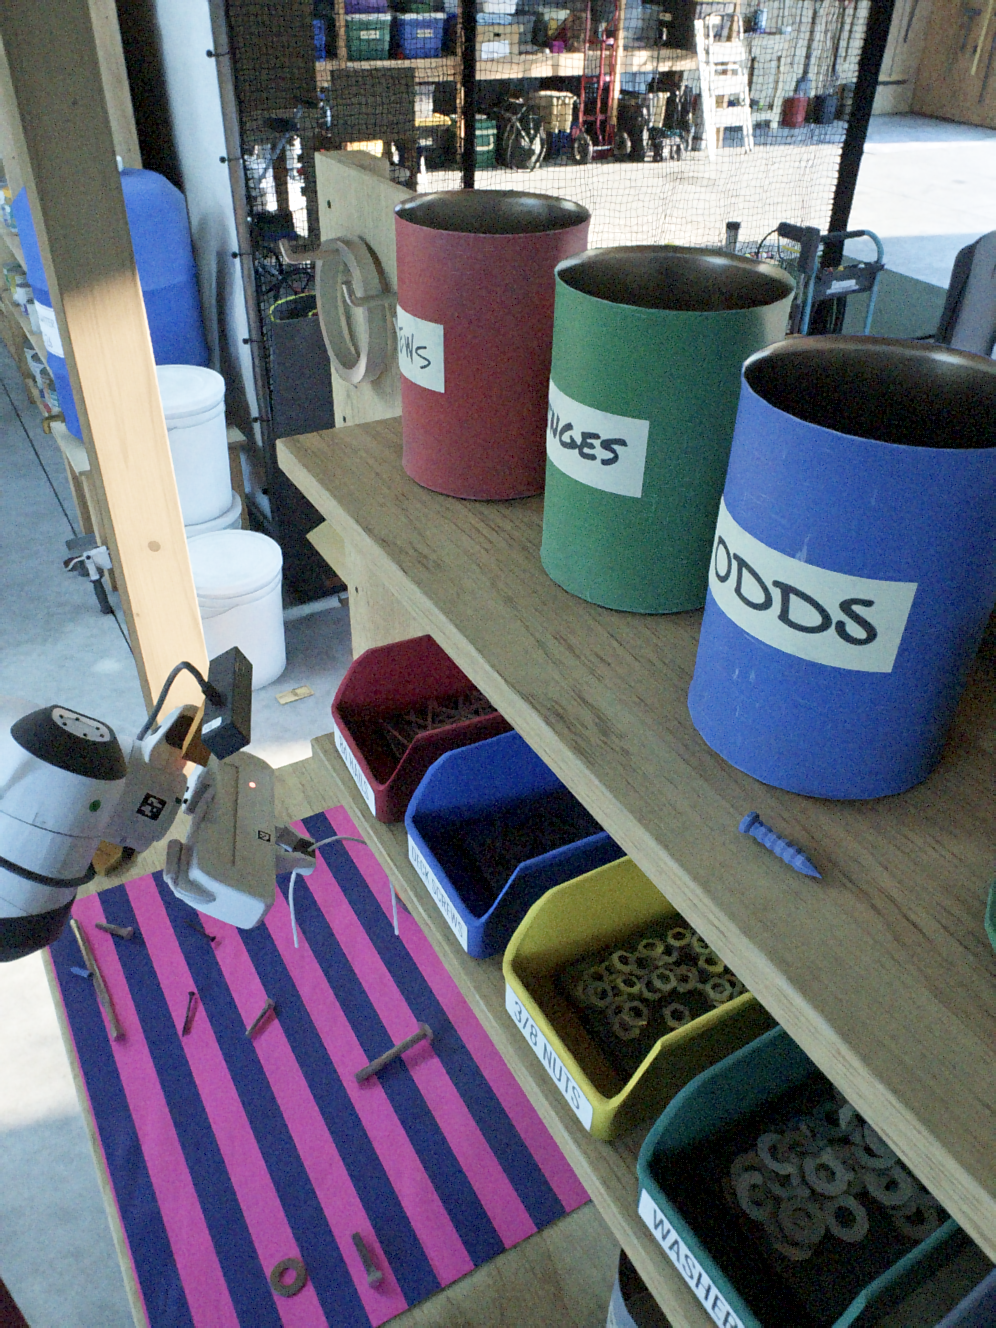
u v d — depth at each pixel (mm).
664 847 357
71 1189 1774
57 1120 1875
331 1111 948
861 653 339
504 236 483
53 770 726
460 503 563
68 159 1690
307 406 2946
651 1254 476
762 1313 453
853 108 3764
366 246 914
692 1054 506
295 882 1171
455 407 536
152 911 1133
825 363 381
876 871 350
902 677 345
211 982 1059
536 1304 822
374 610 1176
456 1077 979
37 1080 1937
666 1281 466
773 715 367
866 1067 290
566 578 487
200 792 931
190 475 2852
